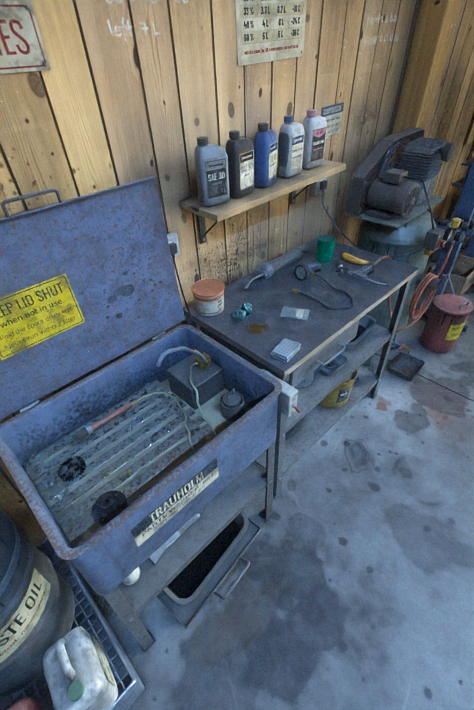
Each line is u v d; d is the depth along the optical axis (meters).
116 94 1.081
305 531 1.736
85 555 0.885
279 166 1.513
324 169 1.604
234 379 1.410
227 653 1.416
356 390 2.167
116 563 0.996
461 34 2.243
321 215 2.070
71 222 1.079
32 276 1.062
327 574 1.599
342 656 1.397
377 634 1.442
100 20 0.982
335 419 2.013
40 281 1.081
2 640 1.068
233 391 1.366
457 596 1.527
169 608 1.473
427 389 2.371
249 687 1.344
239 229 1.668
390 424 2.176
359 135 1.984
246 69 1.340
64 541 0.882
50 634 1.254
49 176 1.052
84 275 1.163
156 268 1.334
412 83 2.009
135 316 1.350
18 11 0.865
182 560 1.348
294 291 1.649
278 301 1.610
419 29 1.889
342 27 1.568
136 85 1.108
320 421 2.007
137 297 1.325
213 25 1.189
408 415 2.221
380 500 1.834
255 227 1.738
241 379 1.372
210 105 1.301
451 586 1.553
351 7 1.558
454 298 2.501
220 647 1.430
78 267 1.141
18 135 0.964
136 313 1.348
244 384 1.374
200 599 1.491
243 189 1.360
